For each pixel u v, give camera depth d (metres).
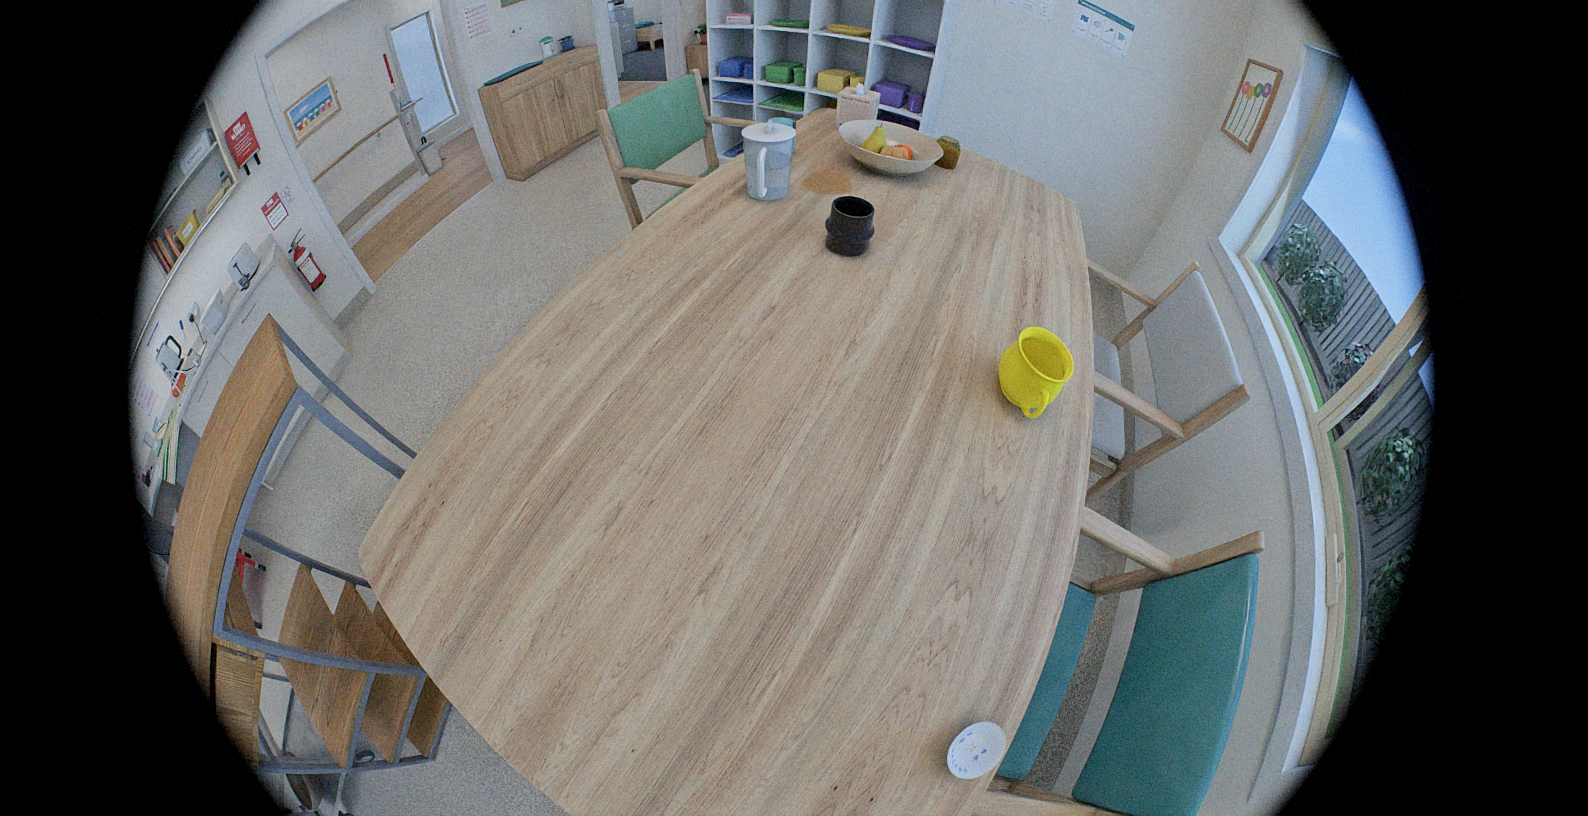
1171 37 0.666
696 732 0.330
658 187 2.254
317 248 1.240
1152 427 1.177
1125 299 1.742
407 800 0.423
